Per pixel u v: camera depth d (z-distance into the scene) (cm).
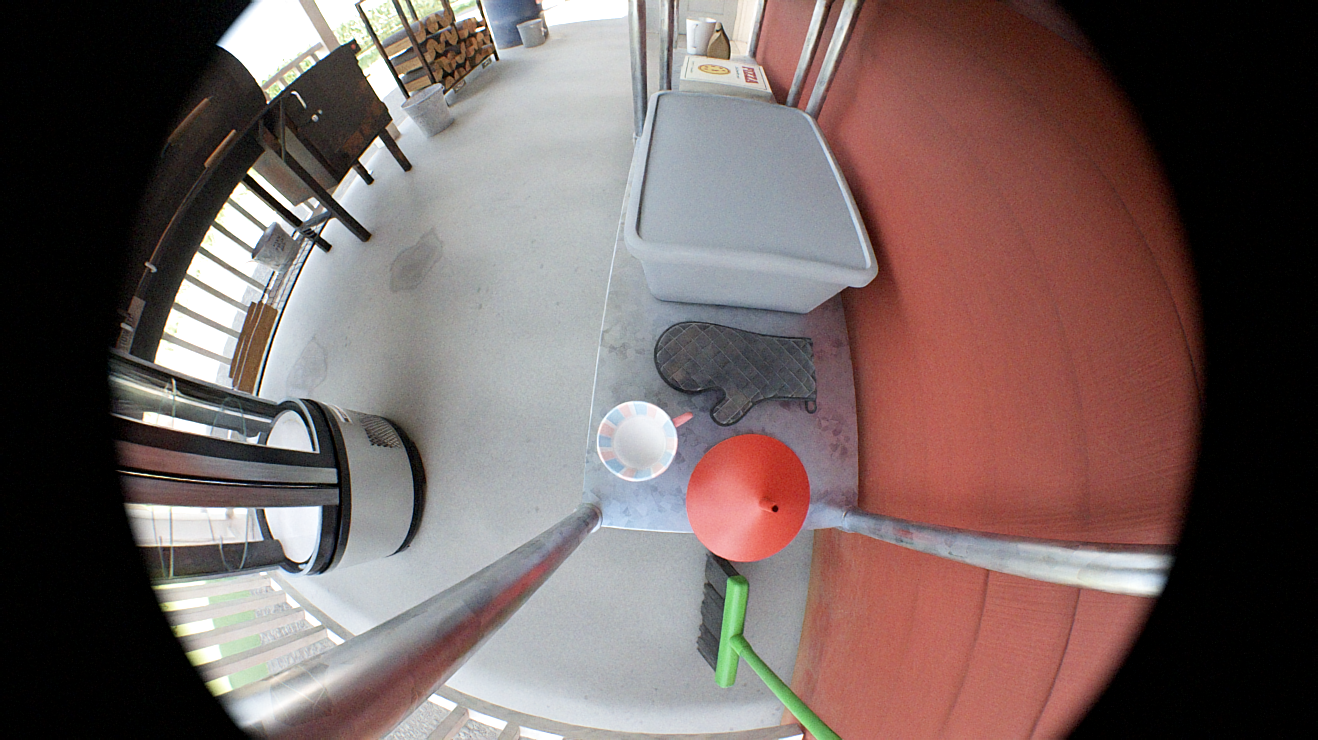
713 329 51.7
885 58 30.5
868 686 28.9
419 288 85.7
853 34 36.0
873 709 24.9
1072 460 12.0
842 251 38.8
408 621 7.9
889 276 46.5
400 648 6.3
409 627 7.6
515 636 56.4
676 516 45.5
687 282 47.7
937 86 22.6
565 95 123.1
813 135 48.6
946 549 21.8
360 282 88.0
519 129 112.8
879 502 44.0
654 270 44.7
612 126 110.3
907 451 39.8
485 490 68.0
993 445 23.4
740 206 40.7
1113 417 7.8
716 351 50.5
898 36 24.8
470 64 131.3
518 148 107.2
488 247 89.7
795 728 38.4
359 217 100.9
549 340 79.7
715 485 44.1
